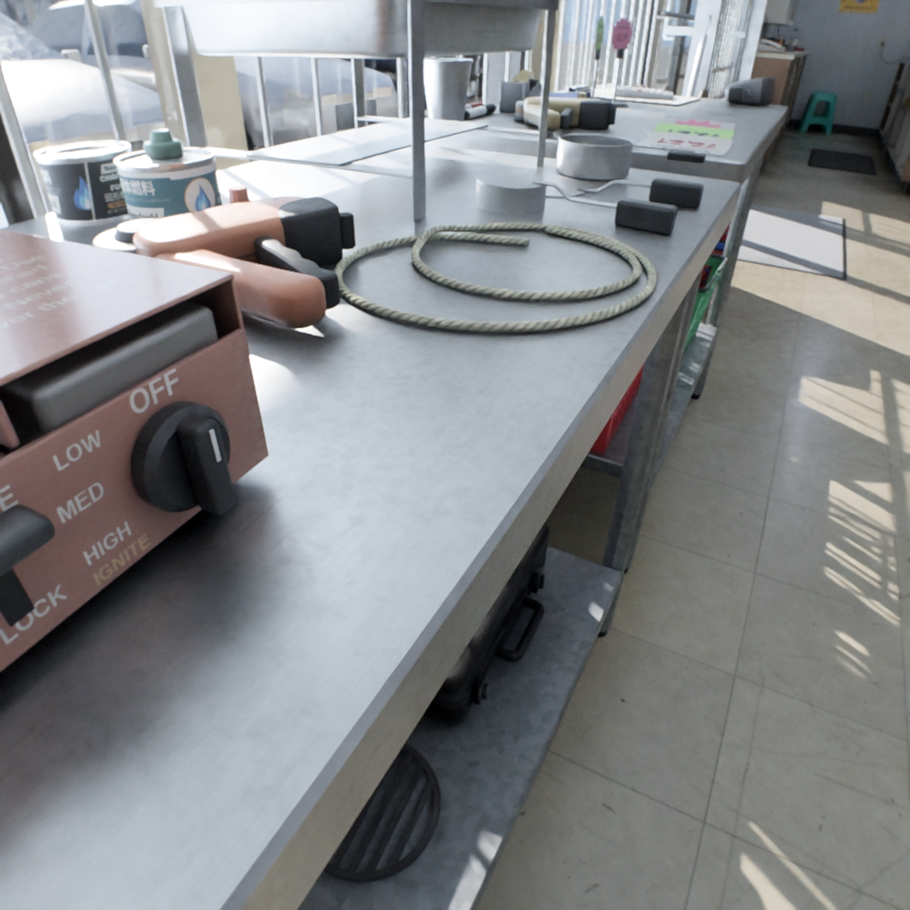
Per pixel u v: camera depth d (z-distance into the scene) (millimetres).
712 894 862
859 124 7555
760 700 1123
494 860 724
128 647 191
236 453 242
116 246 421
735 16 4583
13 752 161
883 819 943
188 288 204
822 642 1230
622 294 442
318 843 165
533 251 519
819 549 1451
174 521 221
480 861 721
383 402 314
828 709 1106
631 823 945
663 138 964
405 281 456
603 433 1275
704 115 1290
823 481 1669
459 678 805
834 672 1171
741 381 2126
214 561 222
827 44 7293
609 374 346
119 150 562
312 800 156
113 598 207
